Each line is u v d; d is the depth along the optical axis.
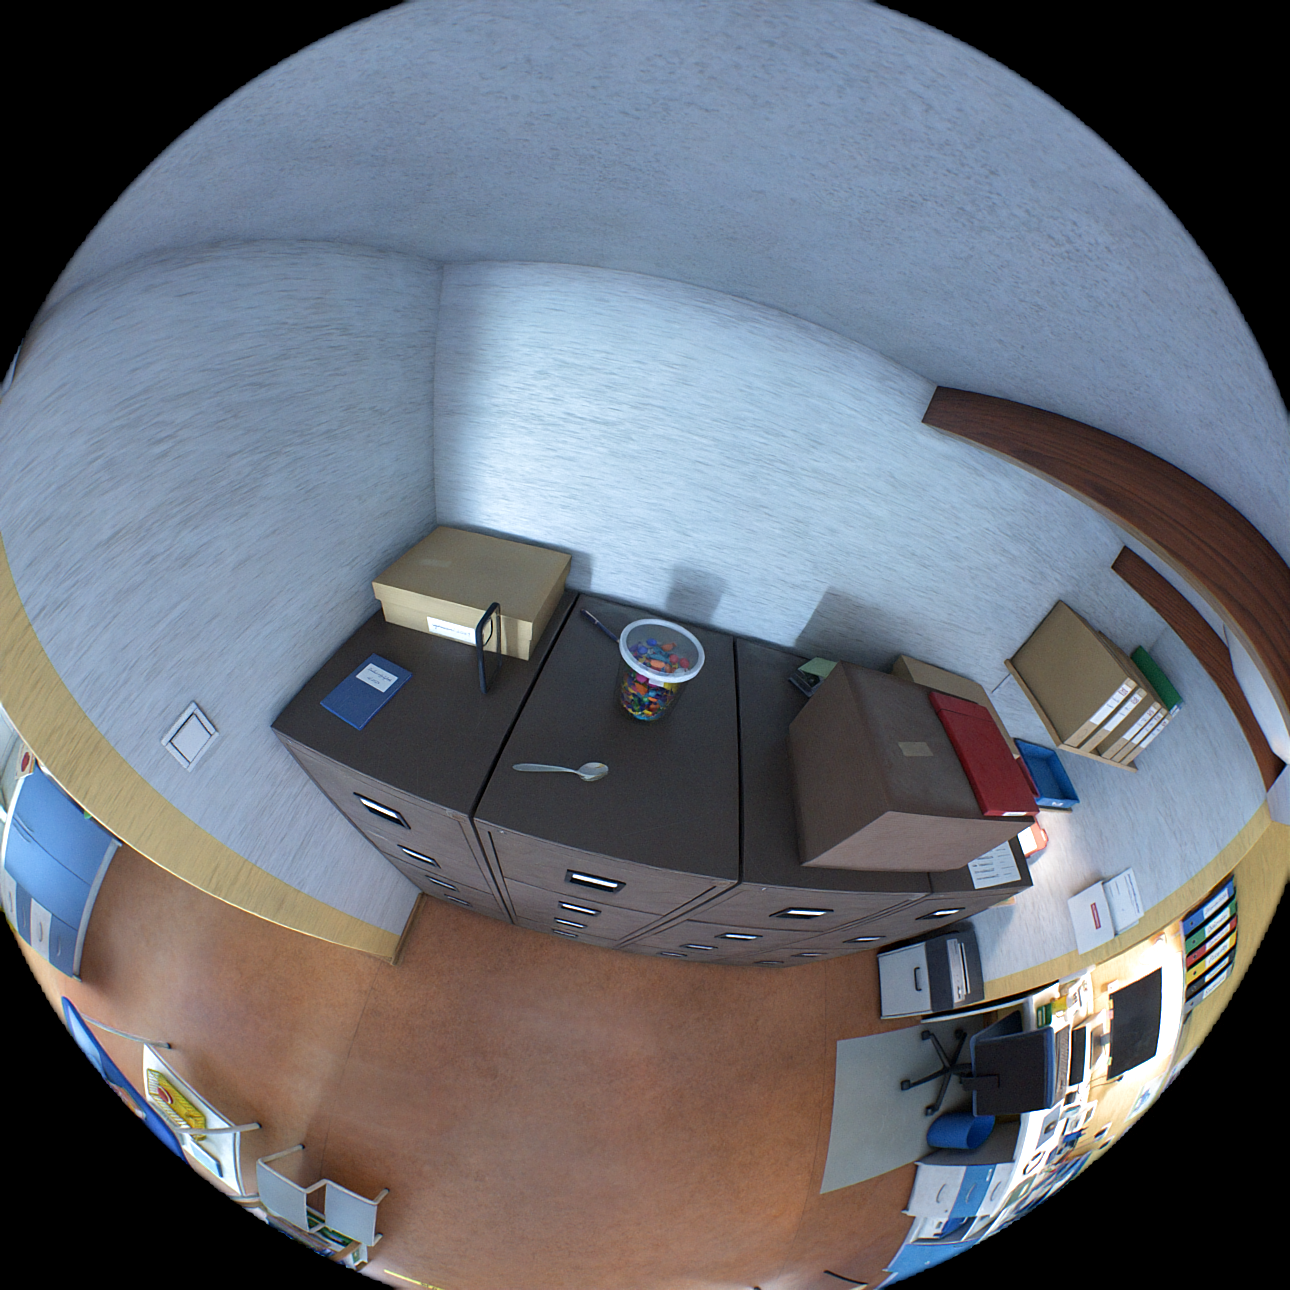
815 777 0.585
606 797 0.579
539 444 0.764
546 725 0.654
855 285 0.281
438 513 0.905
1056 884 0.857
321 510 0.523
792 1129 0.767
